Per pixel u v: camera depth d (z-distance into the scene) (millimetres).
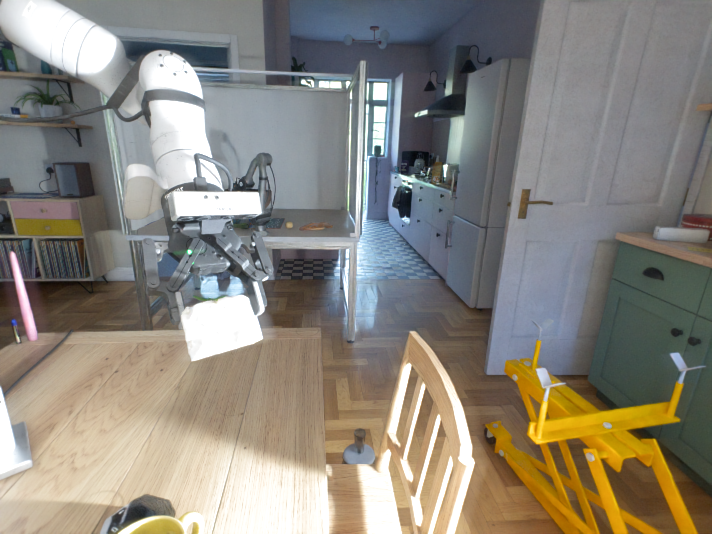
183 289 3519
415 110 6136
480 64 4476
